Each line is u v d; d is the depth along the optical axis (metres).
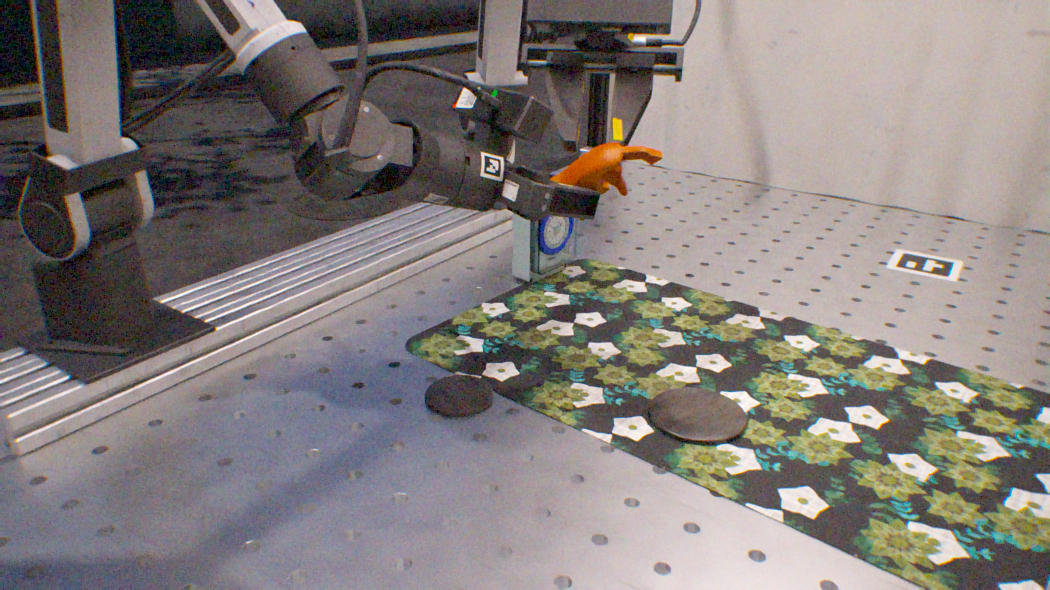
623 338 0.848
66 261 0.684
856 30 1.252
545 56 0.729
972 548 0.555
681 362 0.800
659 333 0.860
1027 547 0.557
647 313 0.907
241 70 0.565
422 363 0.794
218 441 0.665
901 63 1.225
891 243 1.141
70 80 0.615
